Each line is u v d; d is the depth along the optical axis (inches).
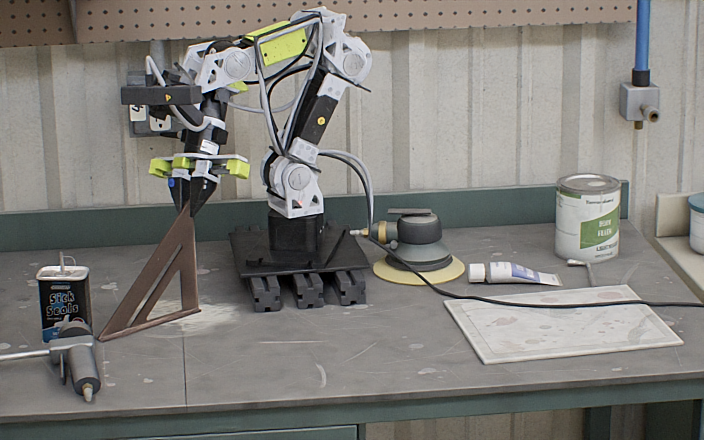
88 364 84.41
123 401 82.80
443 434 116.51
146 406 82.18
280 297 96.90
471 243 105.82
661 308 94.04
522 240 106.22
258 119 106.98
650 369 85.57
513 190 108.44
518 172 110.62
